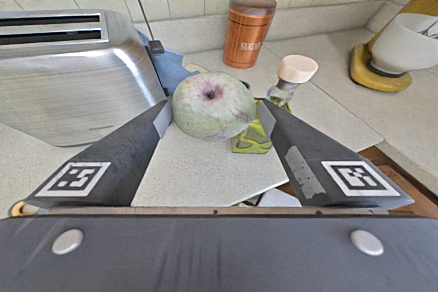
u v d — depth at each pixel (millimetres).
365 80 445
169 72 408
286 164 77
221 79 102
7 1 290
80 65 167
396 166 402
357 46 544
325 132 364
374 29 676
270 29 538
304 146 68
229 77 104
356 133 368
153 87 235
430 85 494
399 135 373
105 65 175
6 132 312
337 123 381
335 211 50
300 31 594
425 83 498
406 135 374
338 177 53
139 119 91
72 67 166
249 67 480
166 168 293
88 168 58
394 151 363
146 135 82
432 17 404
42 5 309
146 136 82
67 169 58
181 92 104
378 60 427
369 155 447
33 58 151
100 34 189
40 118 212
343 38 635
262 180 292
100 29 184
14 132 313
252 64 476
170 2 379
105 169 58
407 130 383
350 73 484
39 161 285
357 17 637
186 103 101
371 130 376
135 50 184
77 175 55
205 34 471
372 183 51
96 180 54
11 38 170
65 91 187
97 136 284
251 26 364
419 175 343
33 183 264
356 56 508
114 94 211
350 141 354
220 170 297
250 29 371
